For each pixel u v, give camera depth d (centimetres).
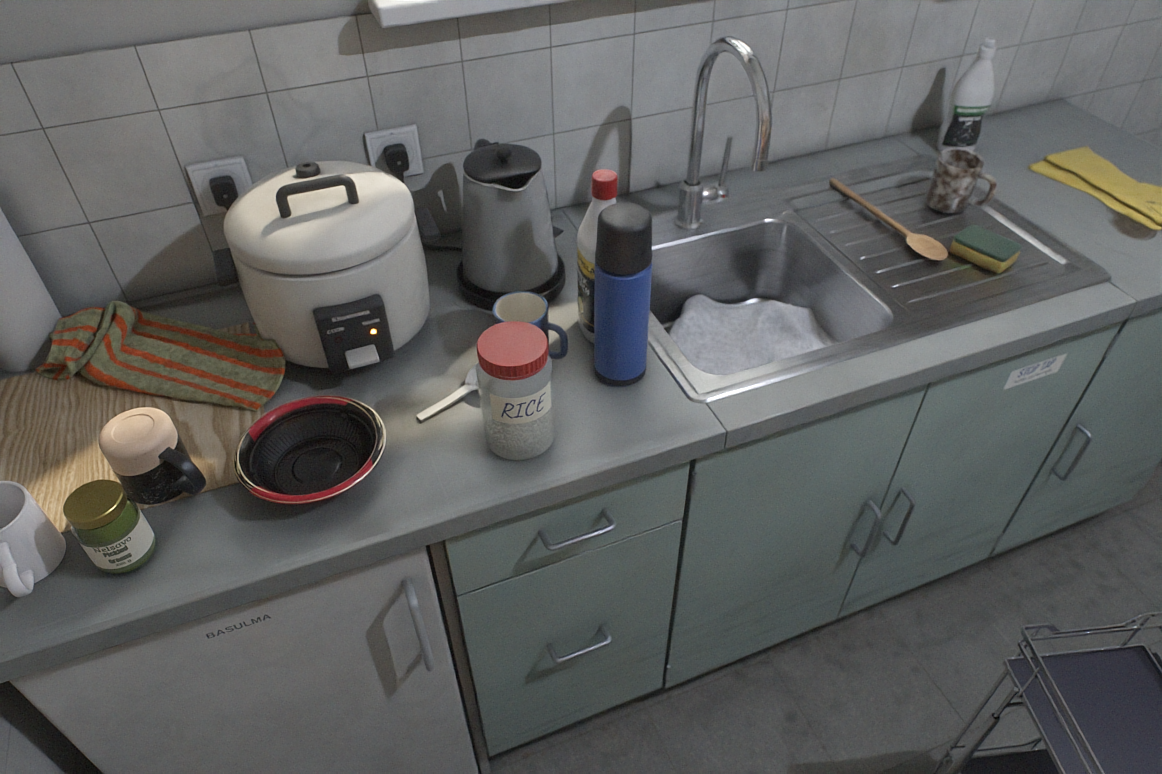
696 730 168.6
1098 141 172.3
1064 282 135.6
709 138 156.9
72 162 116.8
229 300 133.6
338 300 110.2
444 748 143.8
